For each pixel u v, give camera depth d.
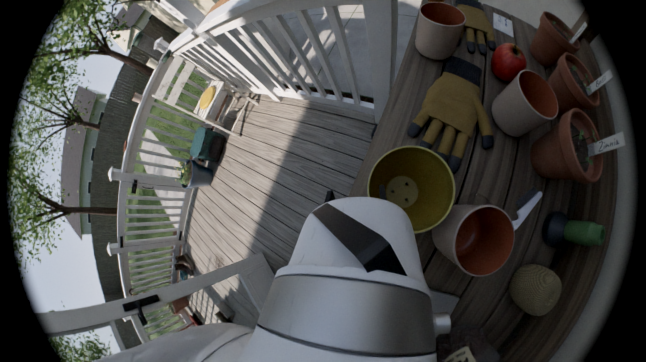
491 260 0.124
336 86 0.872
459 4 0.178
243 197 1.440
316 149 1.212
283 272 0.056
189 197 1.709
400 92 0.236
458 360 0.108
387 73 0.557
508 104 0.132
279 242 1.251
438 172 0.165
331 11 0.383
